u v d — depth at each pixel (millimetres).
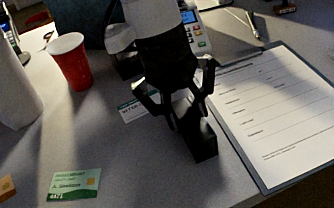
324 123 453
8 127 584
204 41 628
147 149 482
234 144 456
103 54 733
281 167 410
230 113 505
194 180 424
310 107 483
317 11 725
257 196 394
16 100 541
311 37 642
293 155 420
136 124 529
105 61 706
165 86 438
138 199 415
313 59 582
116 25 421
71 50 554
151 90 593
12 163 506
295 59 586
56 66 733
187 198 404
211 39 699
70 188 446
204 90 468
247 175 415
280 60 591
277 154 427
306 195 1136
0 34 488
